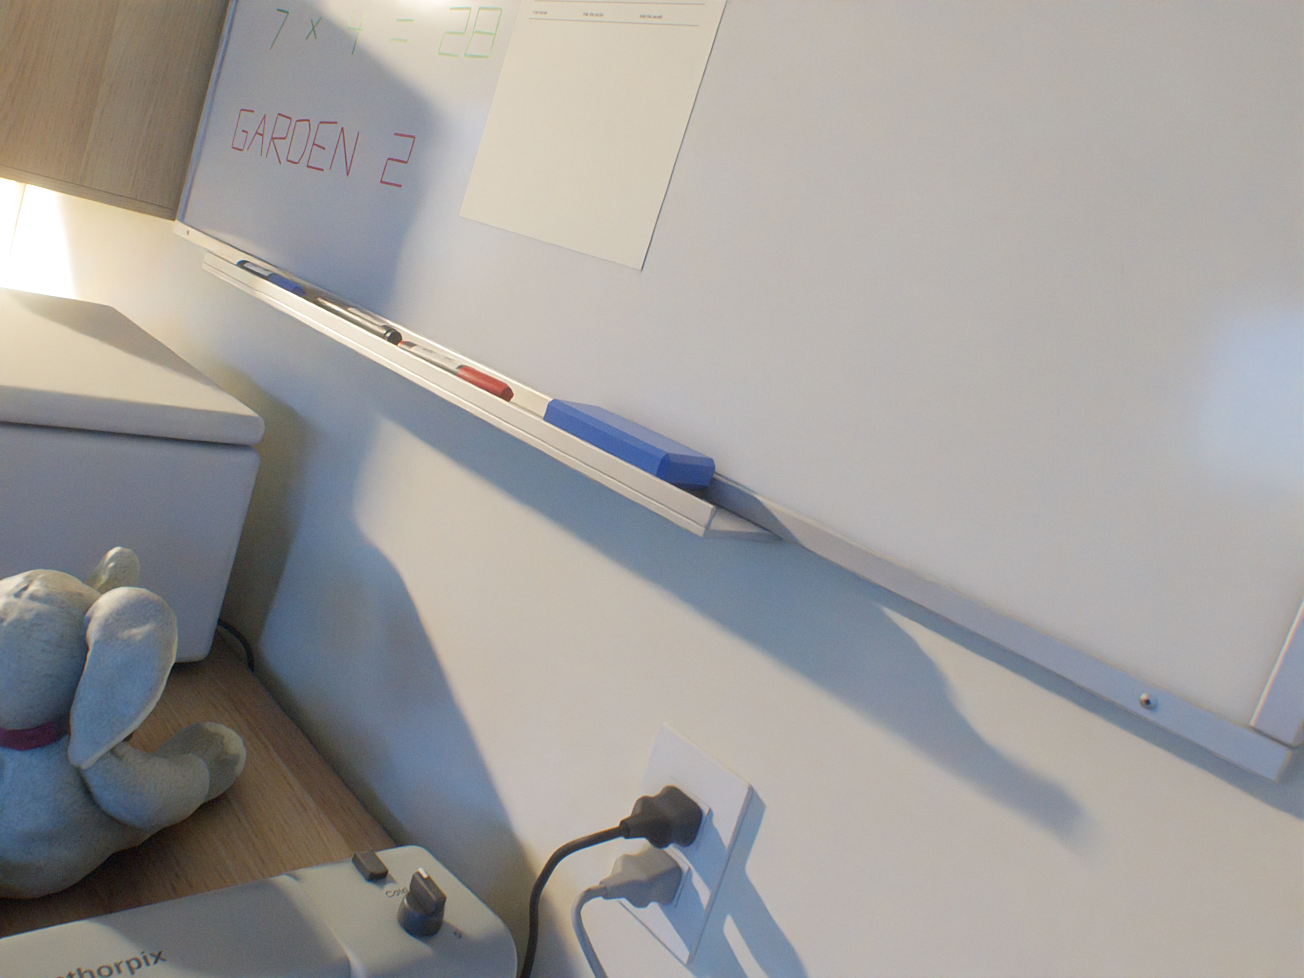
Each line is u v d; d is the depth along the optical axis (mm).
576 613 690
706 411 616
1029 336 482
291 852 720
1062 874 453
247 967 493
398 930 549
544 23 776
